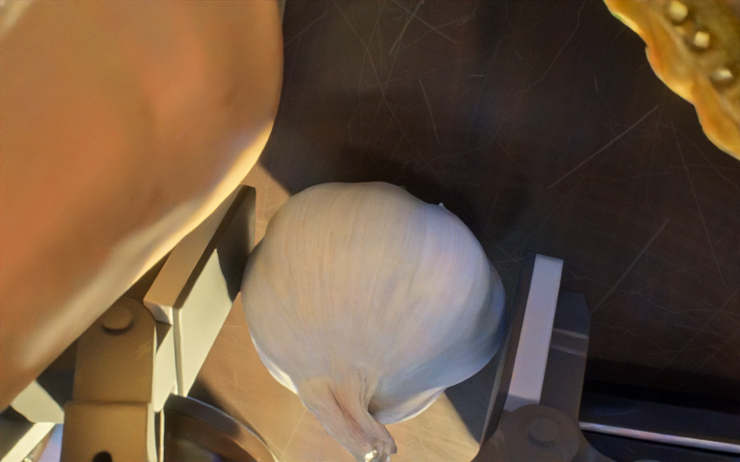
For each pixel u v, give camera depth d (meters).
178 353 0.164
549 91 0.169
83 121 0.087
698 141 0.166
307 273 0.172
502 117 0.176
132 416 0.132
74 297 0.095
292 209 0.178
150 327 0.152
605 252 0.193
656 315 0.201
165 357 0.160
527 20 0.160
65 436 0.128
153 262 0.114
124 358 0.147
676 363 0.211
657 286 0.195
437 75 0.174
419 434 0.262
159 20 0.091
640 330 0.206
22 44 0.082
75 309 0.097
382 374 0.171
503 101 0.173
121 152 0.092
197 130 0.101
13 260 0.084
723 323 0.197
